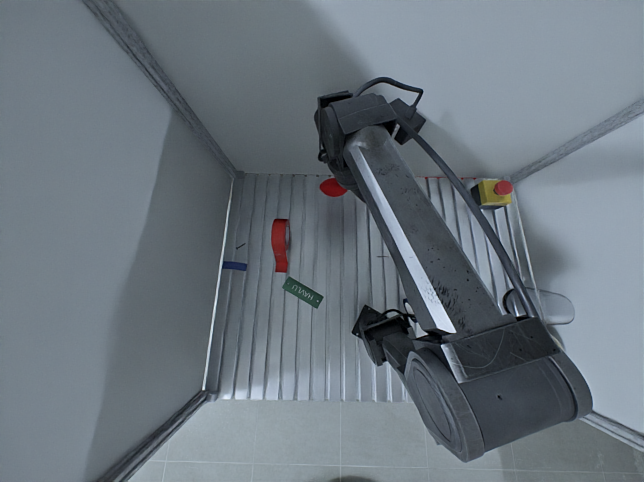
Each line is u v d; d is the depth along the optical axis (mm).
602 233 427
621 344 397
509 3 247
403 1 247
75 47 232
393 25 270
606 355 418
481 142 483
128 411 306
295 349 519
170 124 377
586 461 1076
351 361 513
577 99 370
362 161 209
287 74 336
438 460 1074
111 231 276
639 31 271
